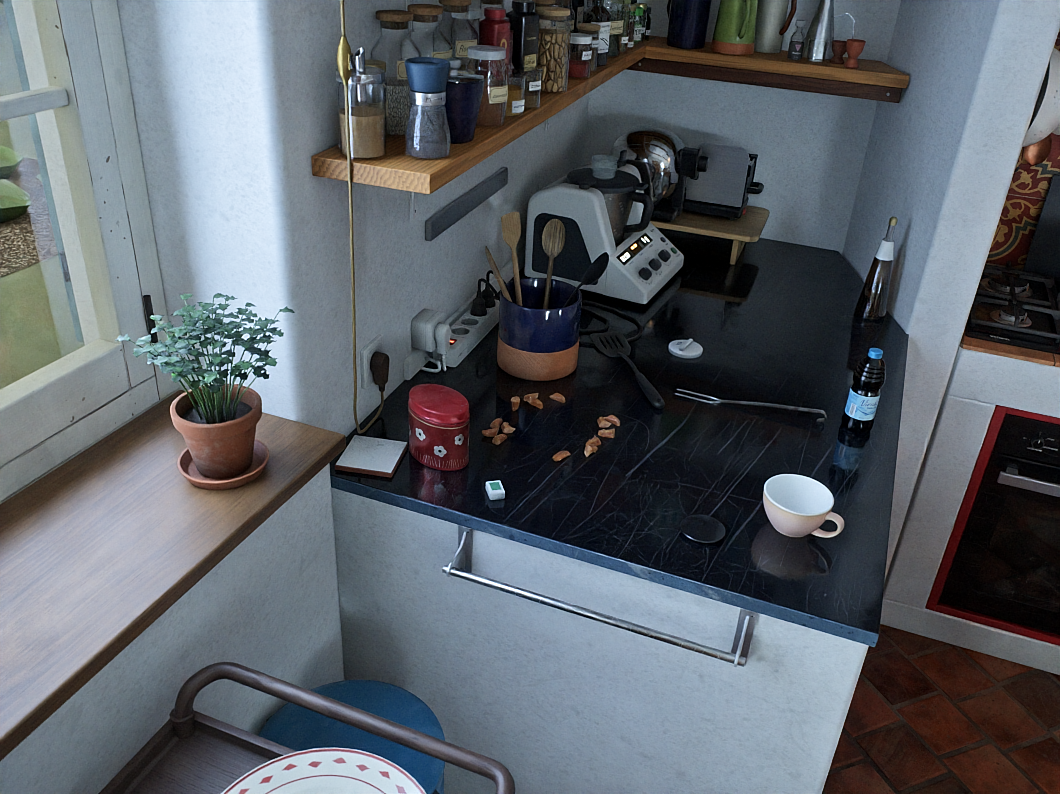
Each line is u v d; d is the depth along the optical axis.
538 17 1.737
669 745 1.560
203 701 1.317
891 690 2.366
